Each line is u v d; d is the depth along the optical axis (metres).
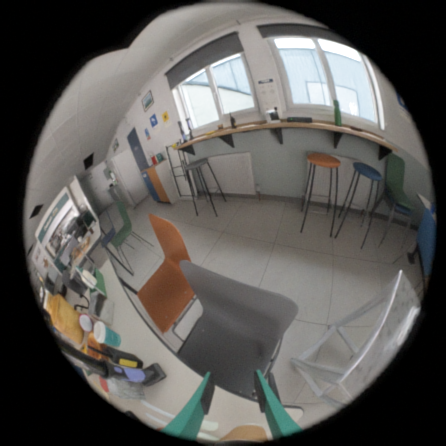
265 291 0.254
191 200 2.574
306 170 1.366
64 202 2.218
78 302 1.019
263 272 1.132
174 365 0.195
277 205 1.790
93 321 0.261
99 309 0.250
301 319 0.728
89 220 3.759
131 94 1.322
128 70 0.568
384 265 0.612
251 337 0.434
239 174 1.795
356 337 0.384
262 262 1.212
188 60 0.845
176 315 0.577
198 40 0.539
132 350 0.211
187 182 2.387
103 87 0.491
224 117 1.491
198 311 0.981
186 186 2.461
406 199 0.371
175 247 0.668
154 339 0.254
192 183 2.297
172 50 0.644
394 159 0.440
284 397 0.282
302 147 1.219
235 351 0.405
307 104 0.912
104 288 0.410
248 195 2.061
